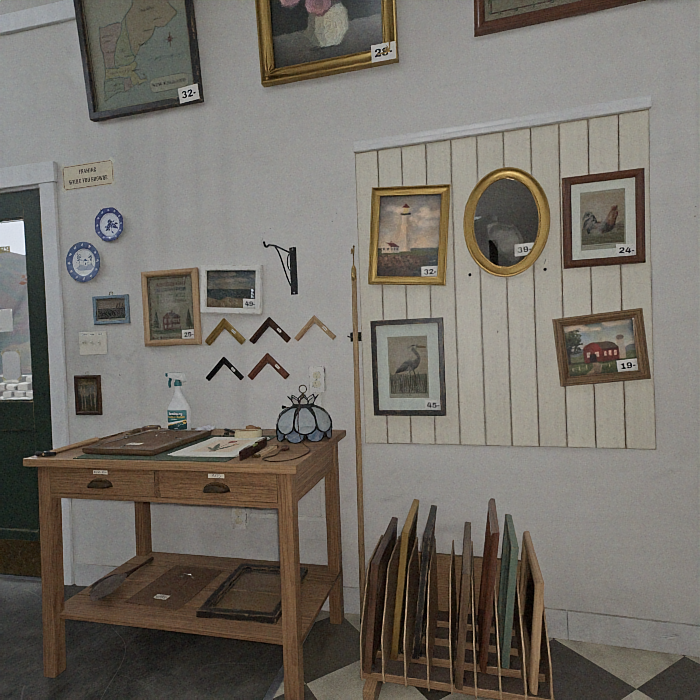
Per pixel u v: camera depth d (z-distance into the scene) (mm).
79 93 2381
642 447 1784
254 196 2163
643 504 1799
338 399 2087
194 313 2218
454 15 1926
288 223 2125
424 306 1971
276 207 2137
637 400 1783
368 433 2044
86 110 2374
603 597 1842
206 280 2207
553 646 1828
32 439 2530
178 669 1776
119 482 1684
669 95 1746
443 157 1937
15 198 2502
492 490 1933
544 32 1845
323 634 1944
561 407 1849
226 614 1687
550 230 1843
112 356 2376
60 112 2413
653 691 1598
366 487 2065
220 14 2181
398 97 1989
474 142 1906
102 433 2401
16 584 2491
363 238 2029
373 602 1568
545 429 1866
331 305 2084
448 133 1912
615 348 1784
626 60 1778
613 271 1793
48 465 1718
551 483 1877
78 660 1859
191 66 2172
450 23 1930
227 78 2181
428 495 1998
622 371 1781
